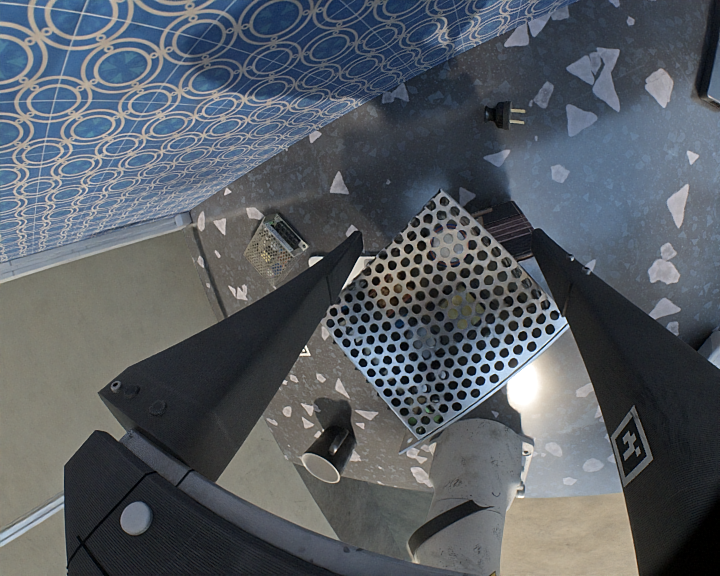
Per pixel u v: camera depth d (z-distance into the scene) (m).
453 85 0.312
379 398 0.477
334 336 0.136
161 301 1.095
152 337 1.017
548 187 0.276
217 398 0.060
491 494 0.259
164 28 0.128
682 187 0.178
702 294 0.171
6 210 0.218
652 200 0.204
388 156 0.381
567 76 0.234
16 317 0.665
